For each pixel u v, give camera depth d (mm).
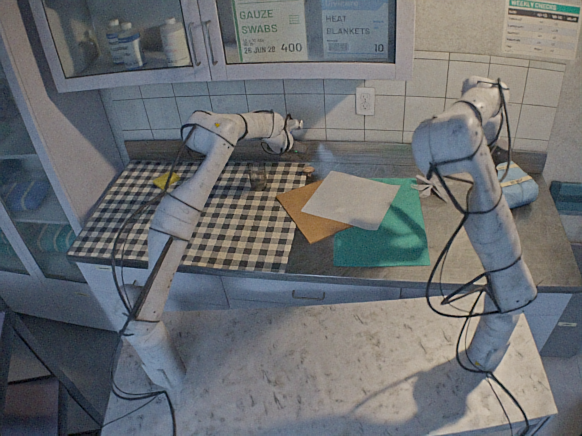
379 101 1626
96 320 2234
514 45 1377
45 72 1426
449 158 642
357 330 1203
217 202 1697
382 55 1196
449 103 1577
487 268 817
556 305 1347
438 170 671
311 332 1211
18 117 1405
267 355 1167
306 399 1062
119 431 1015
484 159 647
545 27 1303
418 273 1354
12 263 2051
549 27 1299
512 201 1479
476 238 759
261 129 1153
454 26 1384
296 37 1202
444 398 1021
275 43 1224
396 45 1162
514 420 944
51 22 1254
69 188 1644
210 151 921
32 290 2174
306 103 1685
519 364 1058
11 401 1348
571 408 1777
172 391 1101
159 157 1956
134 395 1095
